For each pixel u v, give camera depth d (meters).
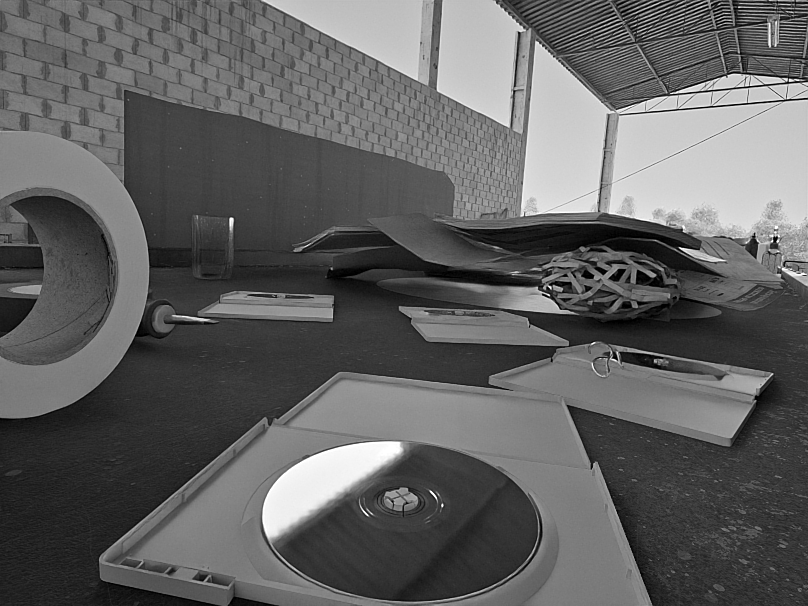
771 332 0.606
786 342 0.536
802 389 0.337
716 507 0.169
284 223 1.371
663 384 0.322
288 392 0.264
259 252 1.194
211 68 6.350
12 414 0.200
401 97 9.482
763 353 0.462
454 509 0.146
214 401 0.243
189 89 6.151
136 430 0.203
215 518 0.140
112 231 0.241
